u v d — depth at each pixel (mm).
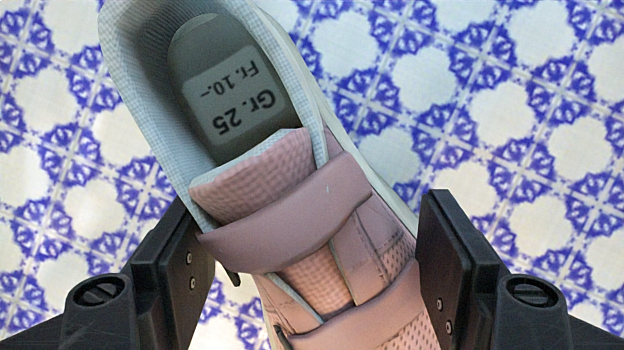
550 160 159
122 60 102
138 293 90
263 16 105
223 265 107
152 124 109
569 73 156
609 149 158
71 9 158
